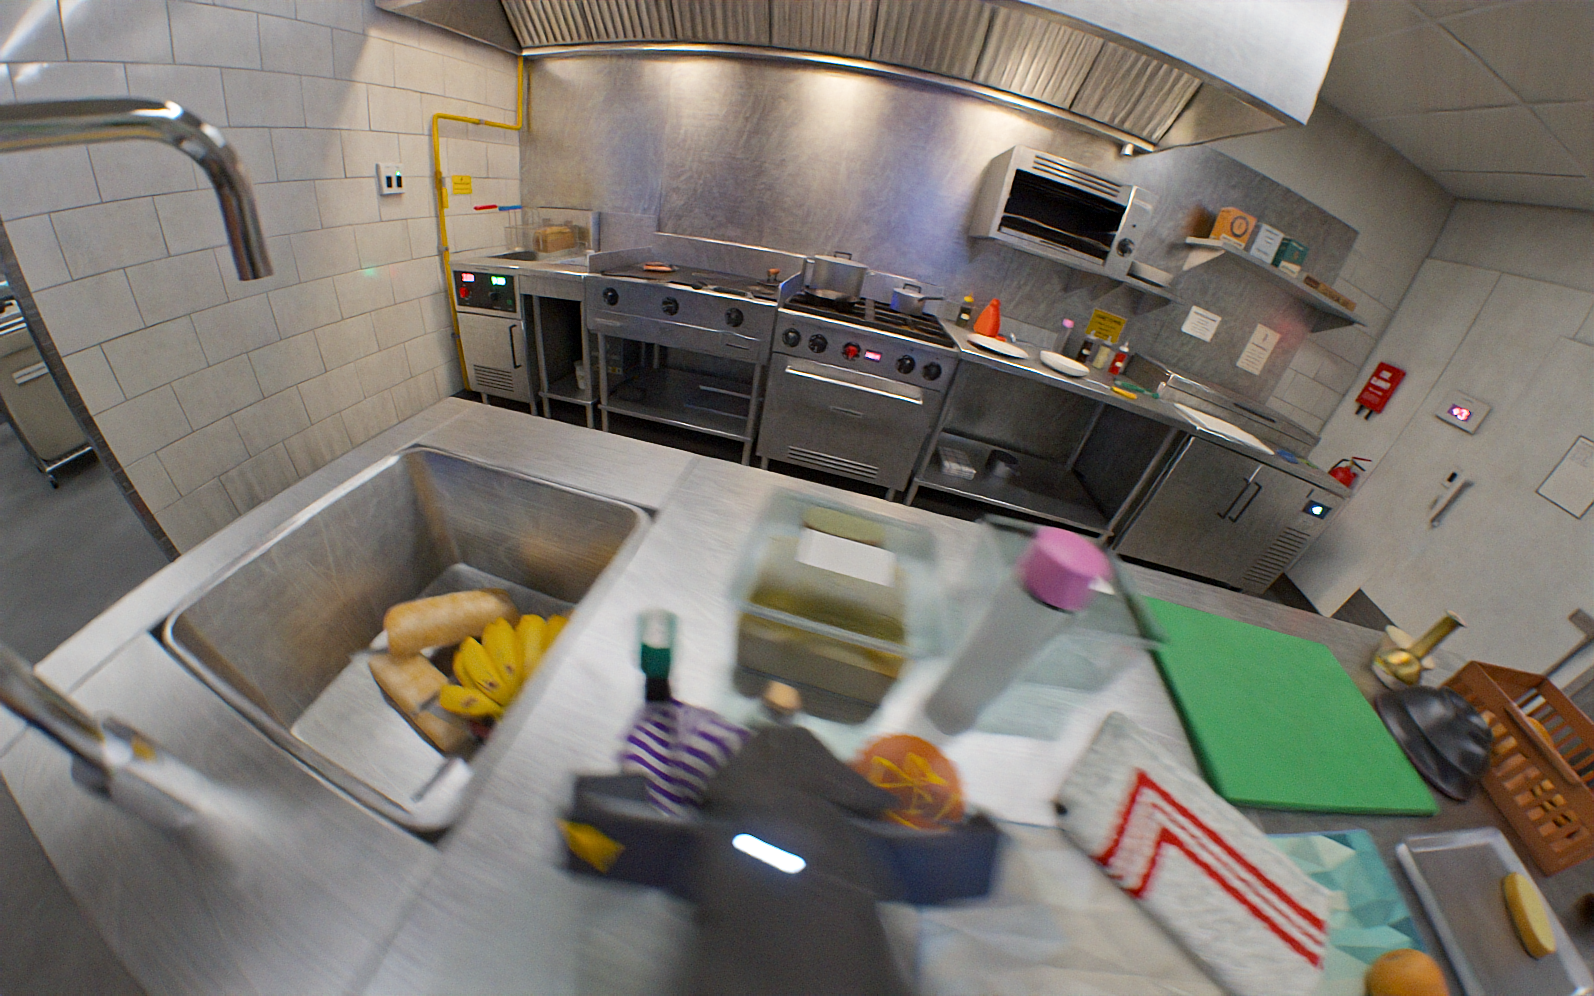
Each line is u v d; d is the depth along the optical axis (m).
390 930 0.171
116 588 0.932
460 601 0.557
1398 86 0.784
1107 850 0.253
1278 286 1.679
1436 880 0.189
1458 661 0.495
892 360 1.755
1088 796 0.290
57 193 0.451
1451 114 0.698
